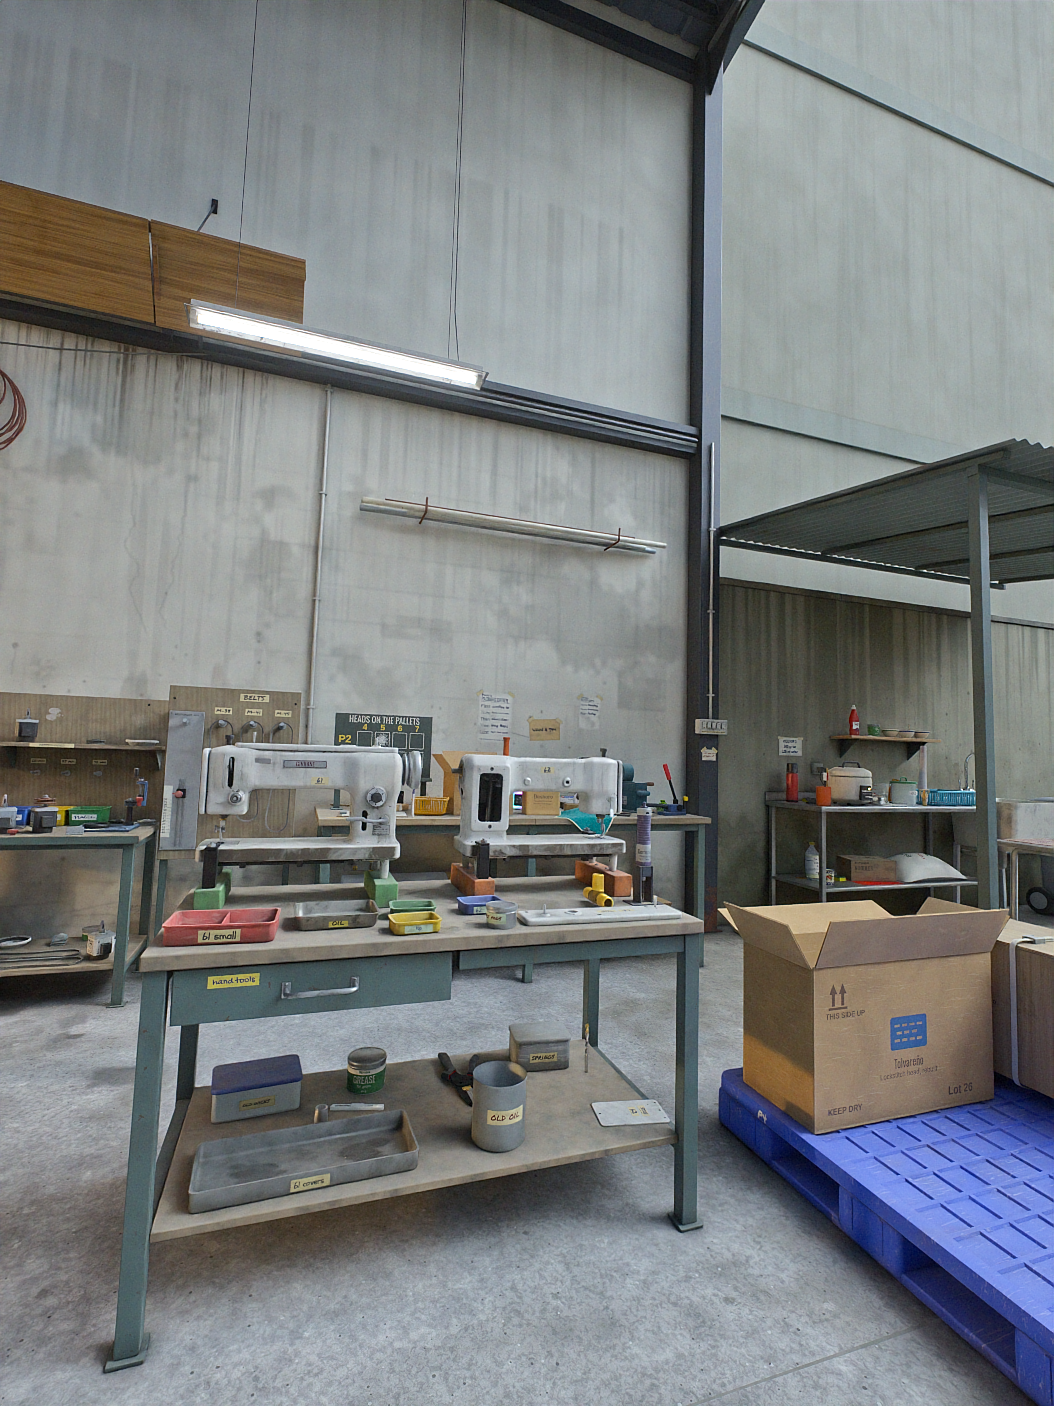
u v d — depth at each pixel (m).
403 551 3.763
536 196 4.206
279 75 3.712
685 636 4.354
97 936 2.710
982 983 1.863
